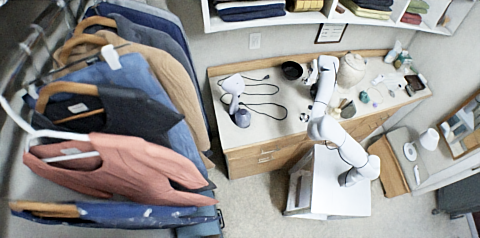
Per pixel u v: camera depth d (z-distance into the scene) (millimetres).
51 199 392
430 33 993
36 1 366
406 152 1275
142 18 470
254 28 970
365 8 615
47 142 351
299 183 1475
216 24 596
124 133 393
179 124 523
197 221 651
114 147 253
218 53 1072
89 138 229
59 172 304
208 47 1019
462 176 823
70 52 330
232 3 566
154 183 465
